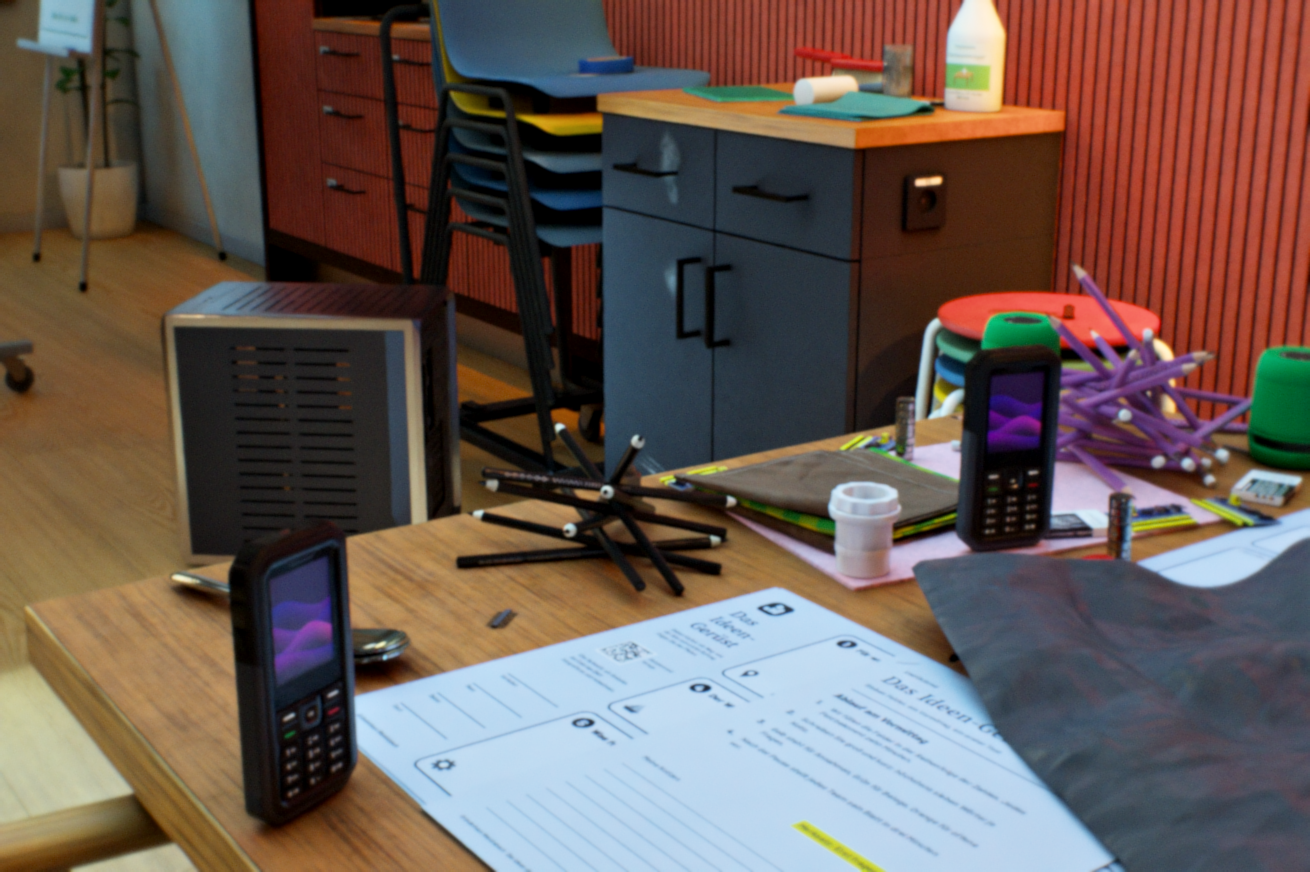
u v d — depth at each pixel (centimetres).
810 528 107.9
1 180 677.0
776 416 277.9
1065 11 272.3
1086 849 72.2
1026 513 107.1
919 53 301.2
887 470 119.4
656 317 302.7
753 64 340.7
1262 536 110.5
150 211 707.1
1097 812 73.6
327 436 304.6
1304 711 81.3
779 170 267.1
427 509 315.1
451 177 350.0
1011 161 270.5
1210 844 69.5
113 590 101.5
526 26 354.8
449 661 91.5
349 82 499.4
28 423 412.2
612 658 91.7
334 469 306.3
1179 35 254.9
